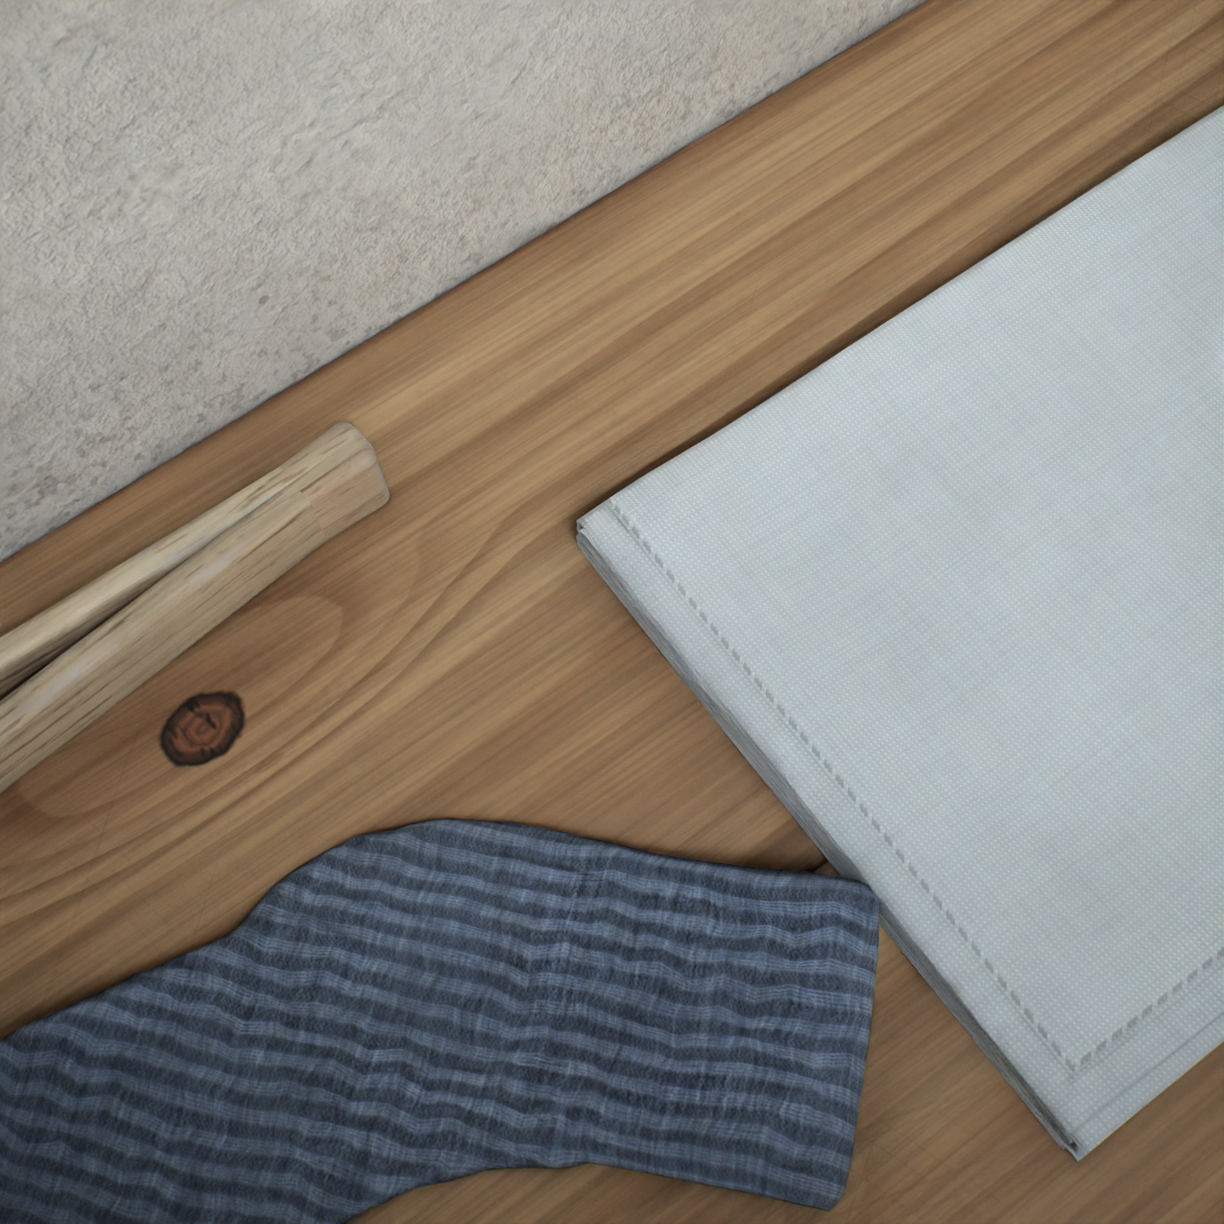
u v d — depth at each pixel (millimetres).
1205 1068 406
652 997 408
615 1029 406
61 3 373
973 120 533
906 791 423
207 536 454
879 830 419
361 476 464
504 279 514
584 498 481
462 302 512
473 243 512
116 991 416
